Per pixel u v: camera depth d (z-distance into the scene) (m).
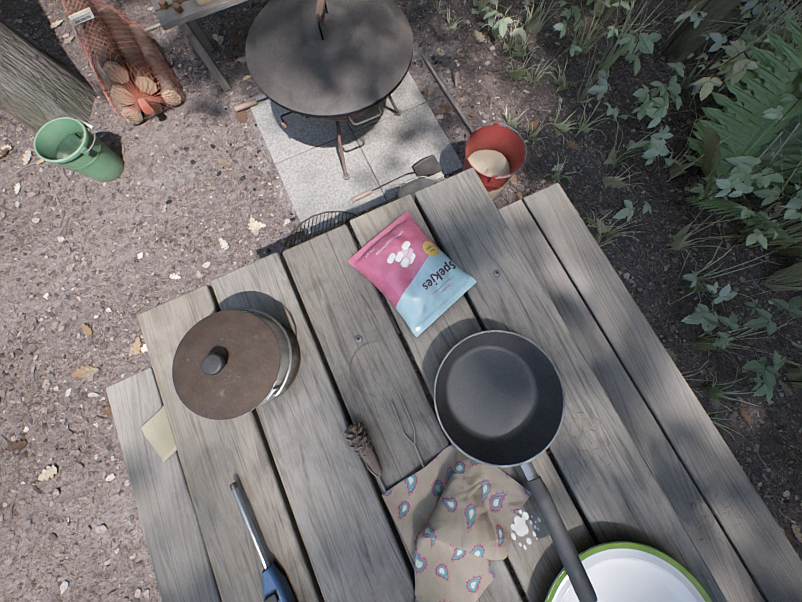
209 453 0.422
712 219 1.293
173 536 0.656
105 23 1.285
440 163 1.341
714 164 1.034
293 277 0.475
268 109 1.399
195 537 0.655
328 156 1.350
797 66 0.985
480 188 0.506
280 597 0.368
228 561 0.396
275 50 0.930
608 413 0.433
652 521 0.405
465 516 0.369
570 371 0.445
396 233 0.455
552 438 0.385
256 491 0.413
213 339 0.362
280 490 0.417
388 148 1.357
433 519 0.373
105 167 1.266
